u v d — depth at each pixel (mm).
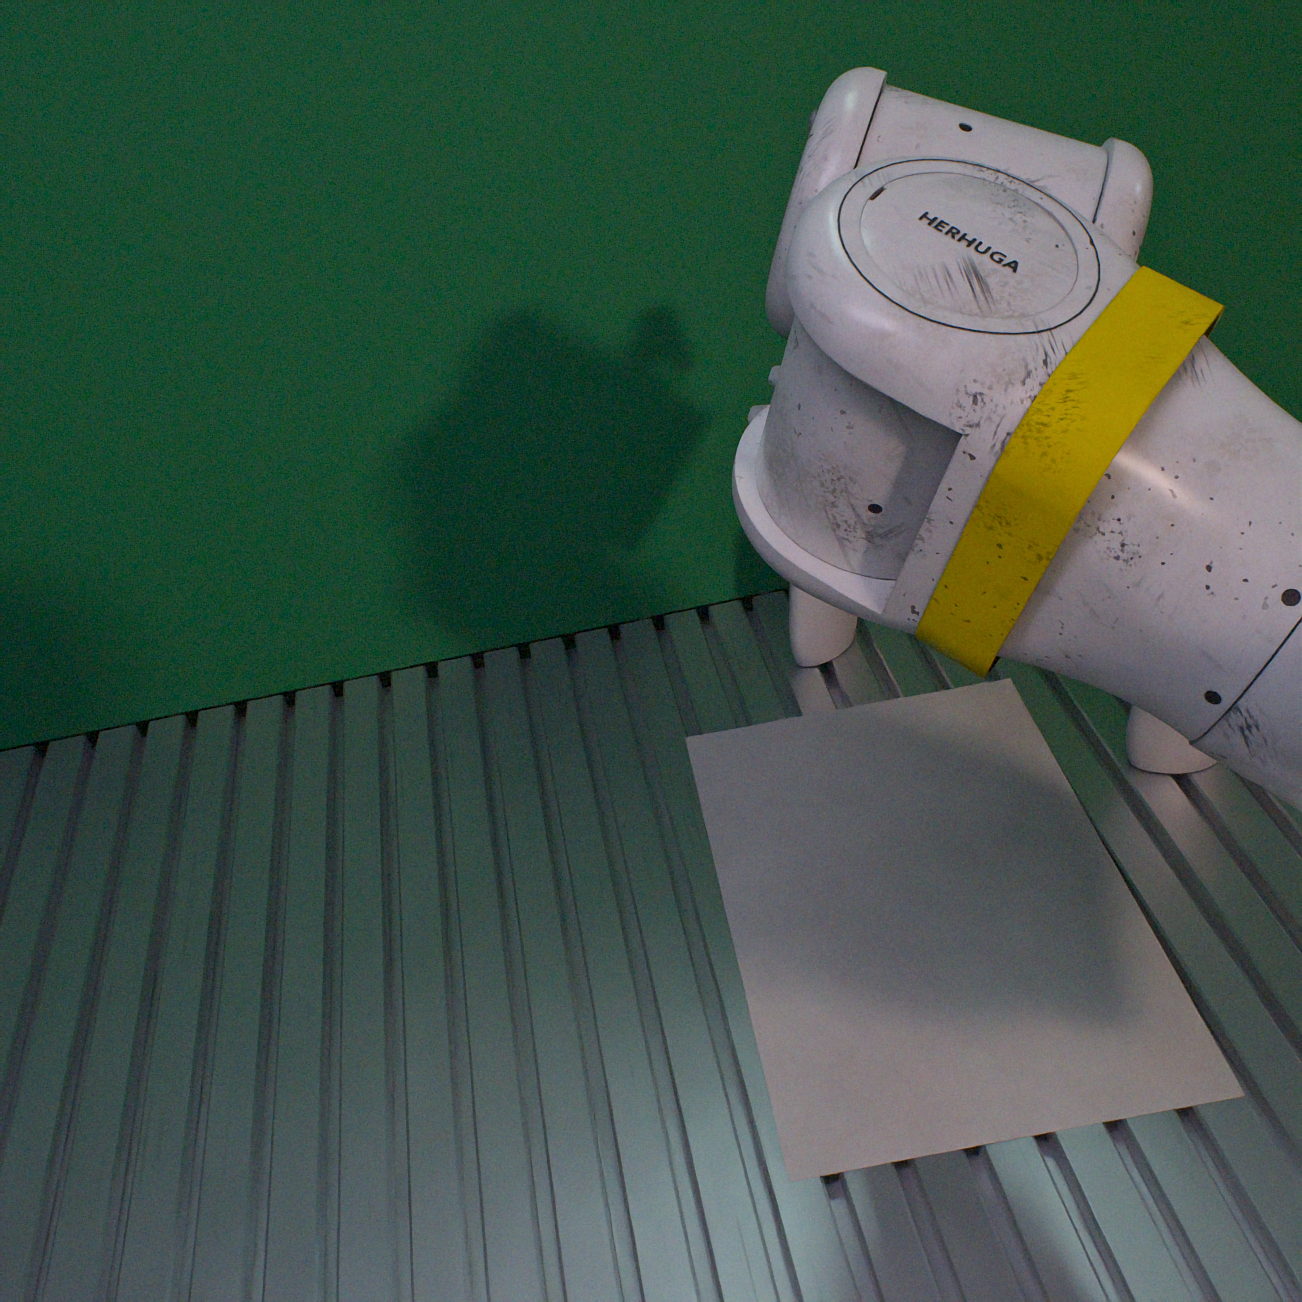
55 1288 590
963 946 672
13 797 840
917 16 701
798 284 314
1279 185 803
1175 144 773
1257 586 297
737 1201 583
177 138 668
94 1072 674
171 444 766
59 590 811
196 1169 639
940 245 315
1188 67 747
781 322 393
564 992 677
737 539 885
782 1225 573
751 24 687
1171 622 308
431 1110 634
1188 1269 554
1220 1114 591
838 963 672
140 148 668
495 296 748
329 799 808
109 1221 613
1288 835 718
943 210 323
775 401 356
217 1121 644
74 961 731
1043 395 295
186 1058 673
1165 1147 582
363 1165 616
